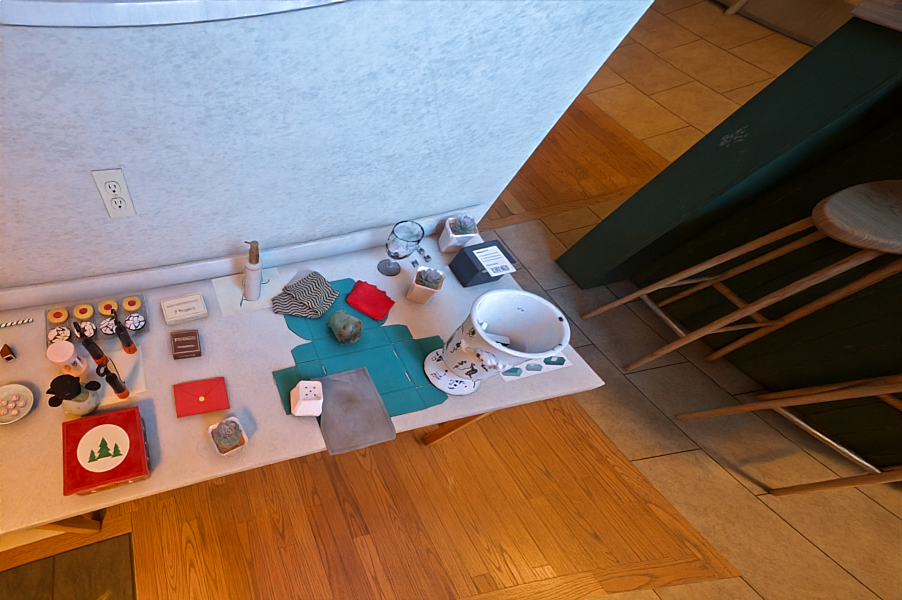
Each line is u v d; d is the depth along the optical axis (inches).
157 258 42.60
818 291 68.29
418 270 43.89
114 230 38.13
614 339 79.21
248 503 62.40
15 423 36.82
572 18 34.27
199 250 43.08
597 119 111.47
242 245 44.07
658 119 110.09
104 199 34.89
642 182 99.90
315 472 65.09
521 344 35.06
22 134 29.68
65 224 36.44
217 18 26.59
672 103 112.59
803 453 69.29
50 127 29.61
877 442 67.97
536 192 99.60
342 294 45.29
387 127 36.42
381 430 37.12
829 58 59.36
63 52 26.46
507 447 68.18
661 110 111.62
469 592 57.60
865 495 66.66
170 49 27.42
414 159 40.36
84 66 27.18
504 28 32.93
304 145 35.47
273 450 35.99
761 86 113.13
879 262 64.42
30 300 42.54
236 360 40.73
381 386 39.43
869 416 67.78
